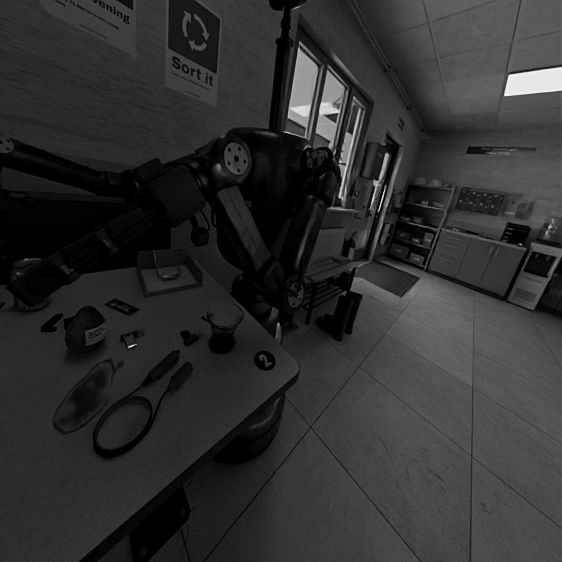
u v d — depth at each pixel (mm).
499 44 1989
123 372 418
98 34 845
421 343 1980
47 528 237
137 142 1033
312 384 1345
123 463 297
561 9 1573
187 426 353
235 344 542
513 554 811
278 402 993
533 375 1851
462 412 1362
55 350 434
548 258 3232
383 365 1619
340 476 935
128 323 539
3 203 504
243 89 1343
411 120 3692
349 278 2357
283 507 812
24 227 812
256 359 509
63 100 829
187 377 434
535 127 3409
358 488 908
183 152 1195
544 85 2381
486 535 847
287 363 516
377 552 753
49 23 756
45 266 190
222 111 1287
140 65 961
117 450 299
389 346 1848
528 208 3552
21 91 754
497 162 3788
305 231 570
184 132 1169
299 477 905
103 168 970
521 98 2732
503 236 3598
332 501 854
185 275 811
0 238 491
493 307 3188
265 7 1295
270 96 1500
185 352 490
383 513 850
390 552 758
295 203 694
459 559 774
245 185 665
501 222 3787
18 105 758
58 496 259
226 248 781
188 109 1151
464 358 1891
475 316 2766
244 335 578
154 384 408
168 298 667
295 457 968
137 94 982
